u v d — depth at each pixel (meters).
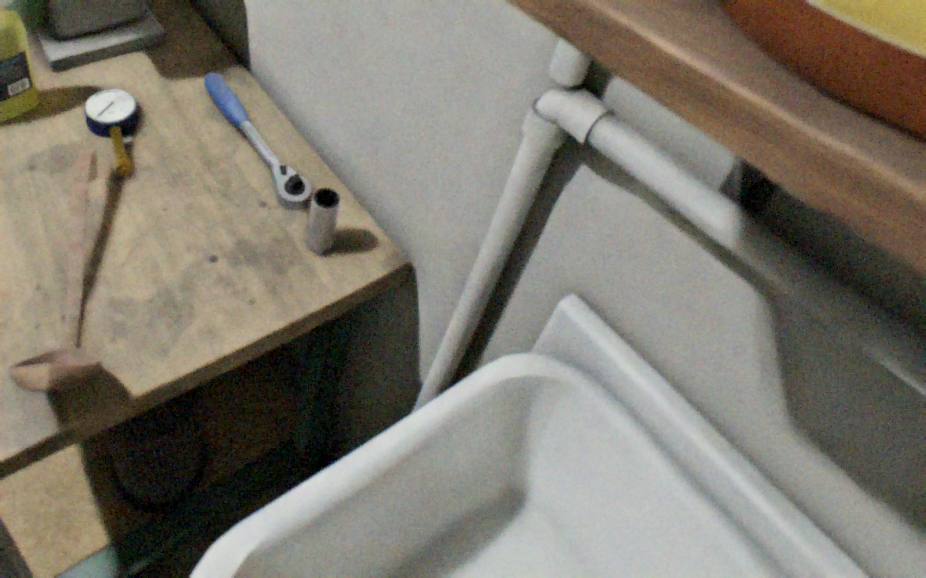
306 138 0.858
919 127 0.143
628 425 0.422
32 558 0.826
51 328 0.588
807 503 0.361
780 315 0.348
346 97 0.742
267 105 0.891
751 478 0.373
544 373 0.455
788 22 0.165
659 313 0.421
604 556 0.435
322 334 0.762
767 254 0.323
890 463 0.321
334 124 0.781
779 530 0.358
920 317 0.293
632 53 0.189
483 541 0.462
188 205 0.733
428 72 0.599
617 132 0.400
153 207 0.727
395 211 0.702
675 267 0.403
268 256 0.678
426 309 0.689
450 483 0.458
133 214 0.716
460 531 0.467
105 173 0.767
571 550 0.455
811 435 0.349
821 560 0.345
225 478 0.927
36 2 0.896
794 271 0.314
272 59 0.896
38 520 0.863
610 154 0.401
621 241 0.439
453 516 0.473
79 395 0.535
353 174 0.768
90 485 0.905
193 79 0.932
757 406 0.372
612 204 0.440
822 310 0.304
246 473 0.935
